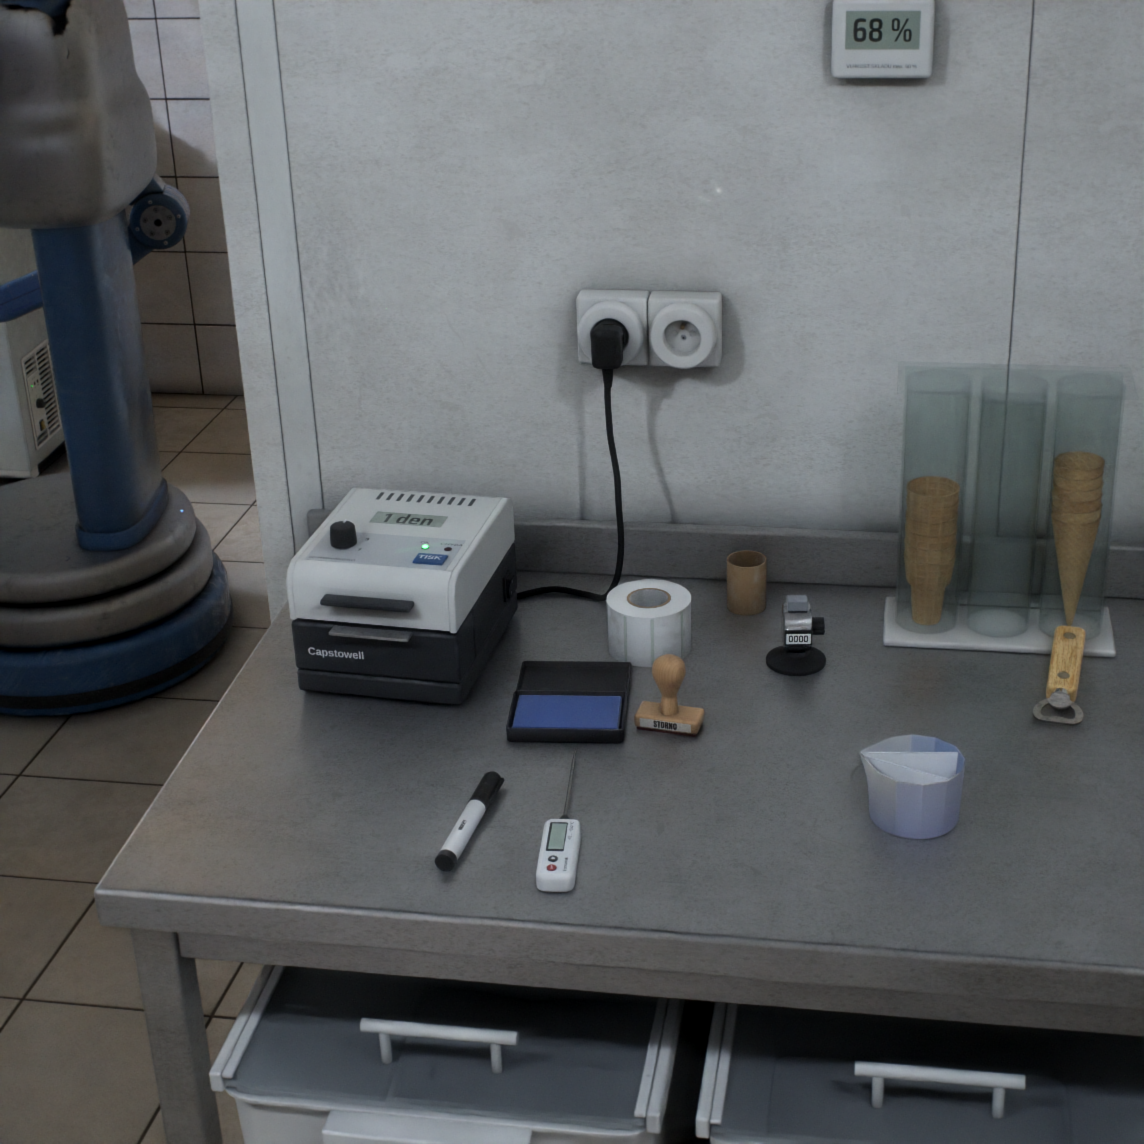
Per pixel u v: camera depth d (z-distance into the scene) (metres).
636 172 1.929
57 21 3.215
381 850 1.634
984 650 1.911
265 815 1.690
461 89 1.922
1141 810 1.648
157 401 5.129
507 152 1.943
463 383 2.065
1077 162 1.849
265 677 1.917
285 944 1.627
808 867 1.590
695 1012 2.025
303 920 1.572
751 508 2.072
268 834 1.663
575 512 2.111
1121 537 2.013
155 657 3.638
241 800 1.713
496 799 1.700
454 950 1.559
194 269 5.002
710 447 2.049
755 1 1.834
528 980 1.599
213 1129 1.760
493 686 1.884
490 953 1.554
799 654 1.890
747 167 1.907
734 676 1.885
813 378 1.994
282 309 2.063
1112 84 1.811
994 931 1.503
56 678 3.569
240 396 5.140
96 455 3.539
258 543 4.291
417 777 1.738
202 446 4.827
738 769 1.731
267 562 2.208
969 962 1.477
